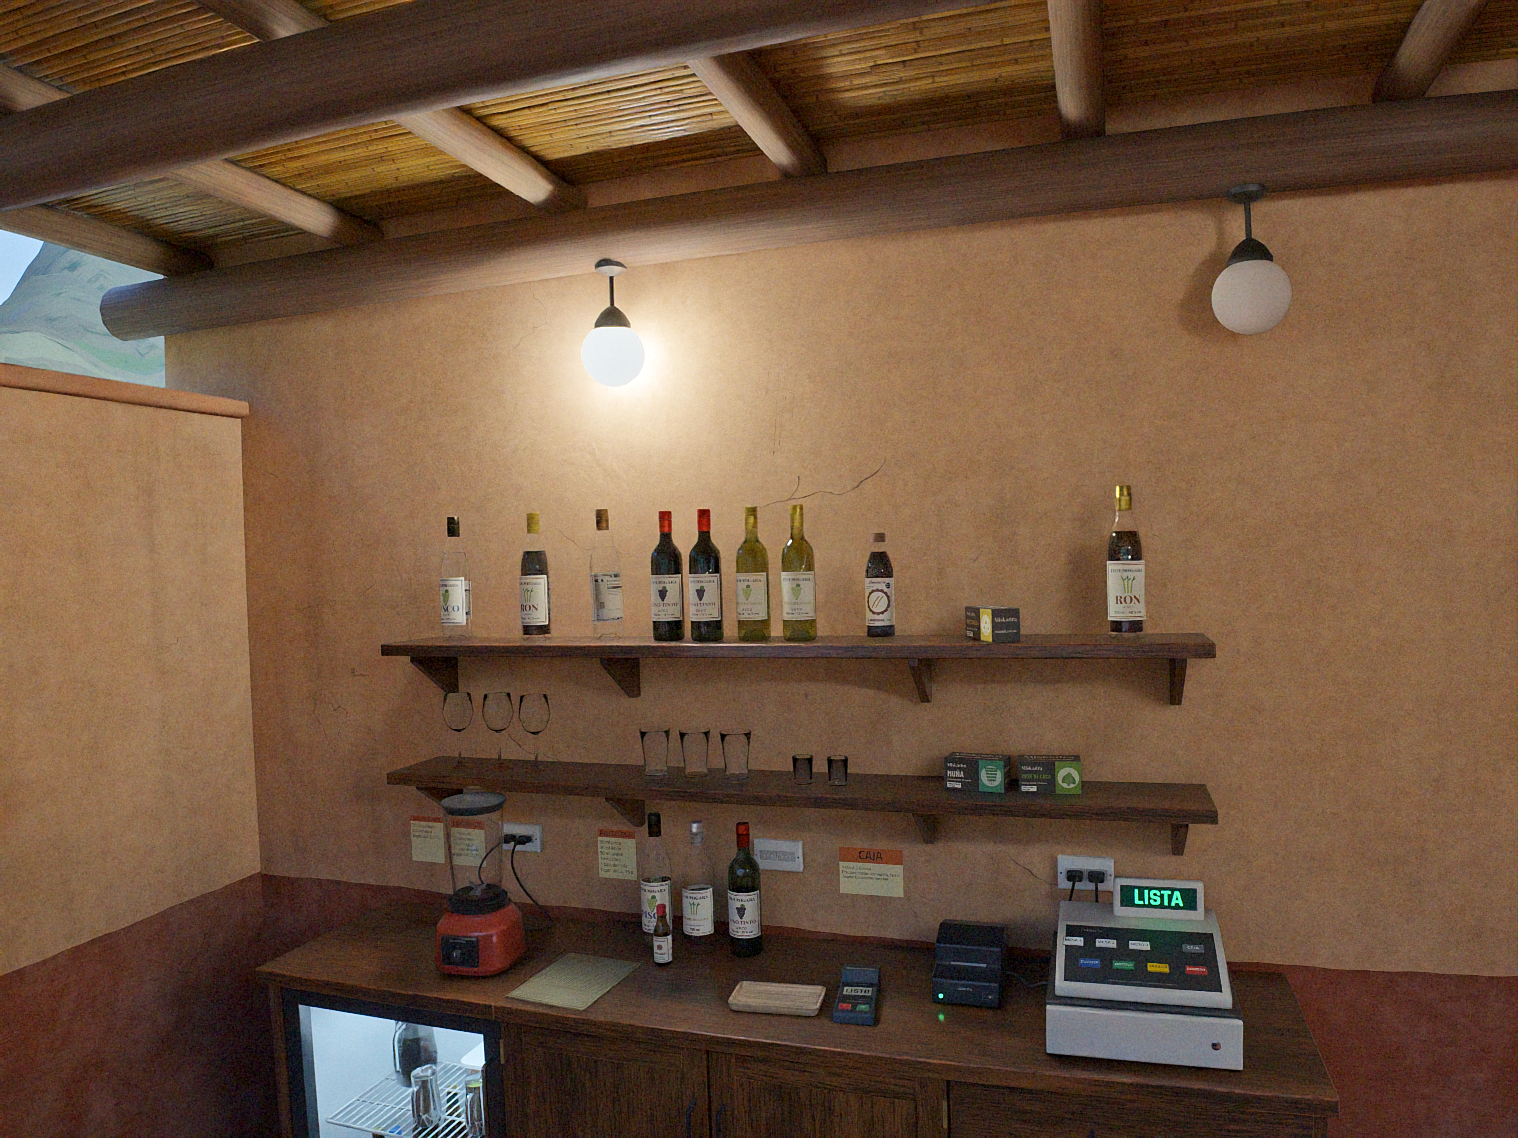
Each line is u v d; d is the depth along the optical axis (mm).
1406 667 1979
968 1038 1848
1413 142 1810
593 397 2513
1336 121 1848
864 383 2303
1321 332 2011
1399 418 1971
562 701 2561
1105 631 2157
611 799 2336
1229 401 2069
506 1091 2063
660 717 2479
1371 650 1998
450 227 2629
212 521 2758
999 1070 1737
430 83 1432
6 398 2199
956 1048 1812
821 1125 1860
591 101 2043
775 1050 1863
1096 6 1571
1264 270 1901
